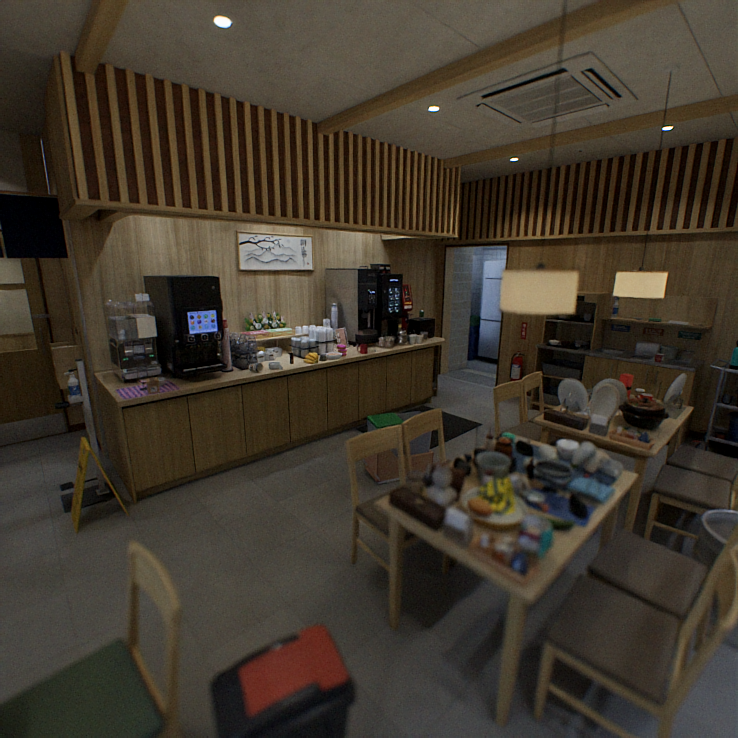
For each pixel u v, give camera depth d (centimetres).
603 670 132.3
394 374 470.8
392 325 511.4
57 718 114.7
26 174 366.8
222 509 294.8
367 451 236.1
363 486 327.8
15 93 276.3
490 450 225.2
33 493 311.4
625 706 159.4
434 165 449.2
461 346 704.7
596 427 253.2
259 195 321.9
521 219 523.6
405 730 151.9
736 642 183.2
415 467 341.0
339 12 192.3
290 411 380.5
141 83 253.9
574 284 157.6
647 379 405.0
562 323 511.2
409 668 176.7
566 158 445.3
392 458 330.1
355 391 433.2
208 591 218.9
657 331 434.8
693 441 389.4
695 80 253.7
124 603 209.6
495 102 291.5
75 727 112.6
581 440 264.6
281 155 328.0
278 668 125.9
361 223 394.2
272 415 367.8
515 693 165.5
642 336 446.7
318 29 206.6
